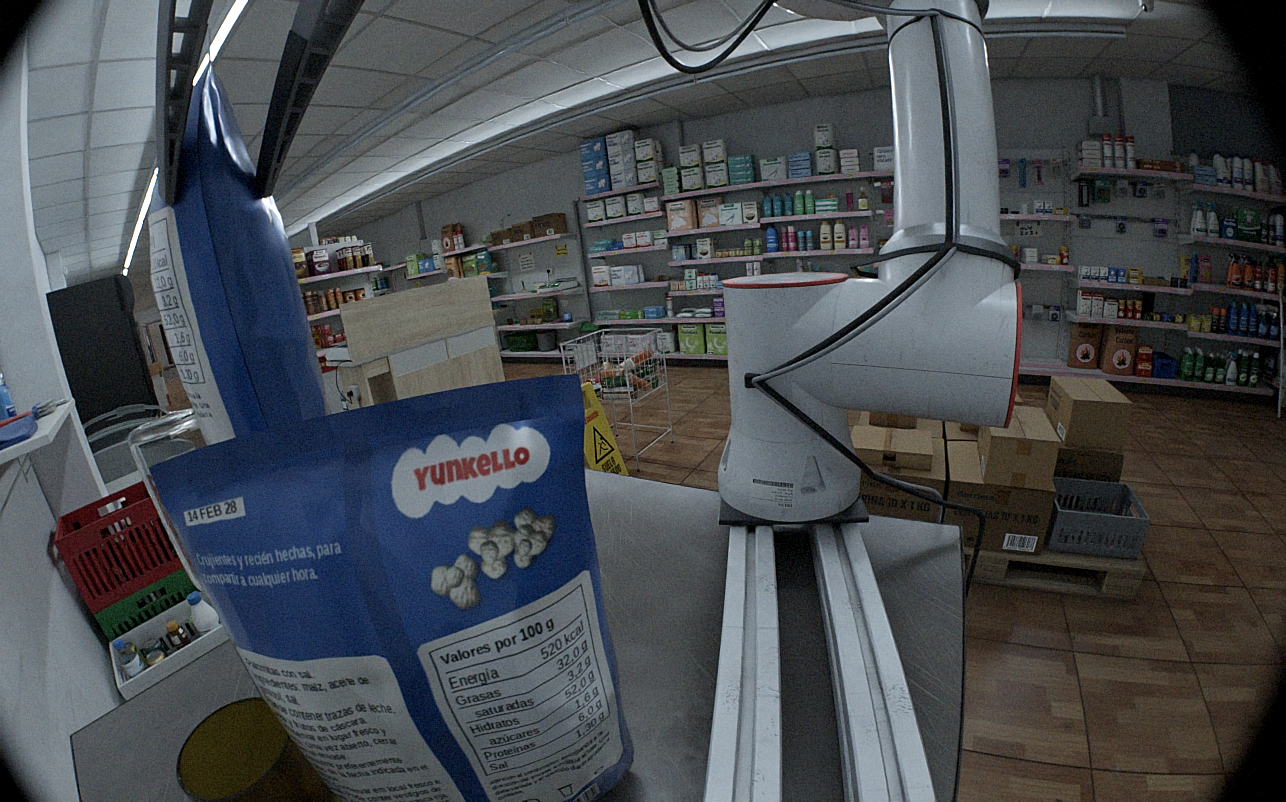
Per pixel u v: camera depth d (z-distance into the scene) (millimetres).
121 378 2723
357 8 151
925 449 1592
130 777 215
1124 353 2788
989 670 1154
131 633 1042
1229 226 1995
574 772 197
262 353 197
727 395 4001
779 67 3142
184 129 133
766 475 429
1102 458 1444
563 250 5805
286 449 156
